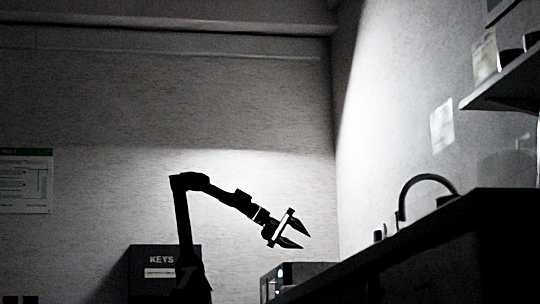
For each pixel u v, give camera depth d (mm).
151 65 5017
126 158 4882
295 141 5073
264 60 5142
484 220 1920
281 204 4982
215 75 5071
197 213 4888
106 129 4896
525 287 1803
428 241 2136
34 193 4752
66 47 4902
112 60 4983
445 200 2376
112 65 4977
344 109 4952
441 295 1973
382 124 4382
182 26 5029
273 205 4973
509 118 3173
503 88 2810
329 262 4281
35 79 4885
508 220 1826
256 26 5060
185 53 5026
